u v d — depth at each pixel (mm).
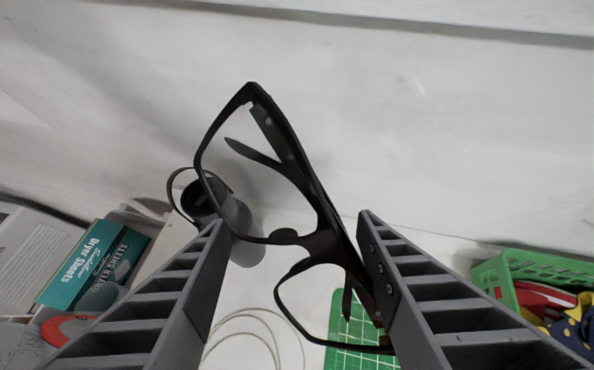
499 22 114
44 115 315
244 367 336
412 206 322
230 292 388
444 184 263
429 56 149
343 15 139
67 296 409
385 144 227
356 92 183
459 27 132
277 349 344
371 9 120
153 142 317
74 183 573
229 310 374
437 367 50
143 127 290
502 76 150
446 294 73
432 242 389
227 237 107
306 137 242
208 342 352
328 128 224
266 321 366
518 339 53
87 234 469
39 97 280
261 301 381
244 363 338
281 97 203
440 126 194
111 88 239
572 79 143
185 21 162
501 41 134
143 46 187
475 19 115
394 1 115
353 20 140
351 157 255
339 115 207
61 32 192
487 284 350
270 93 201
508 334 54
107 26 178
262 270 407
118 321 62
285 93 198
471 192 265
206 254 85
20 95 285
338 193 334
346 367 333
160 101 241
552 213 268
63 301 404
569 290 385
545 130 177
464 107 175
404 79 165
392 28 139
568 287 379
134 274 527
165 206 582
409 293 65
